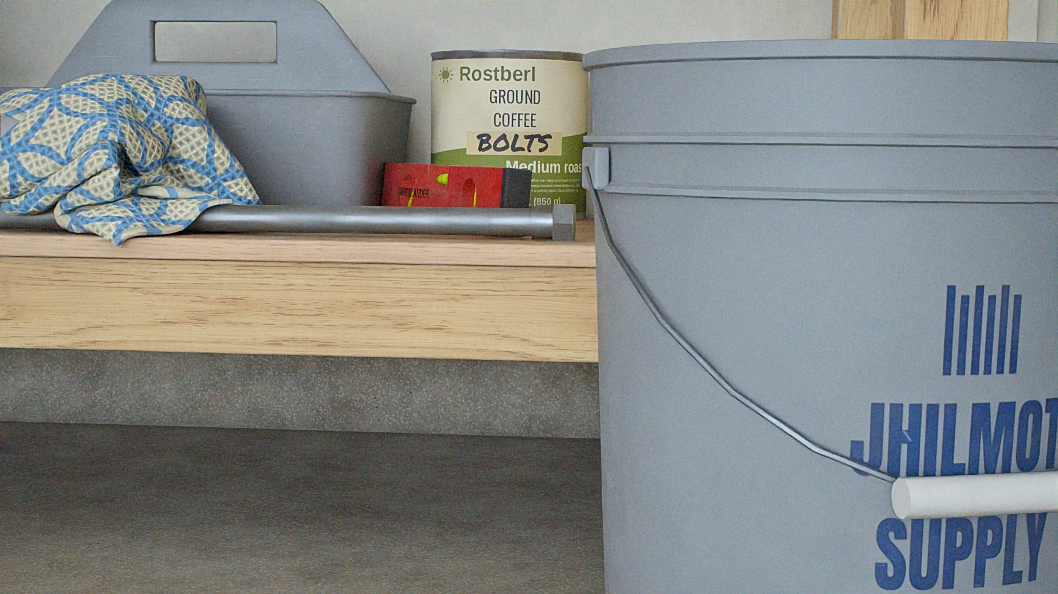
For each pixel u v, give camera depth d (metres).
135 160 1.205
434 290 1.158
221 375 1.765
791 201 0.738
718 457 0.773
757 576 0.769
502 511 1.378
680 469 0.790
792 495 0.756
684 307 0.777
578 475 1.534
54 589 1.120
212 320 1.176
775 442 0.756
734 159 0.749
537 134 1.489
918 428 0.741
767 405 0.756
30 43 1.755
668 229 0.780
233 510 1.369
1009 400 0.749
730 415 0.766
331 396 1.755
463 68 1.490
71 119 1.196
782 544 0.761
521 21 1.701
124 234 1.155
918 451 0.743
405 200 1.438
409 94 1.720
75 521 1.322
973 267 0.734
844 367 0.741
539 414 1.735
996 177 0.730
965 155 0.725
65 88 1.222
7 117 1.272
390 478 1.509
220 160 1.280
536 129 1.488
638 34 1.691
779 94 0.734
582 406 1.730
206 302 1.175
